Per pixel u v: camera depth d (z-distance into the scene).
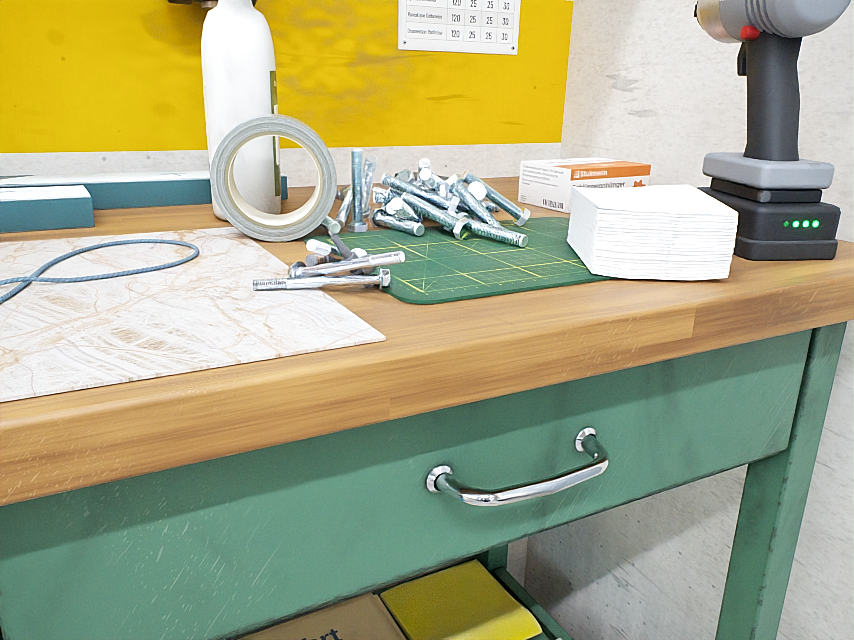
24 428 0.299
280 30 0.894
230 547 0.417
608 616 1.209
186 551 0.404
